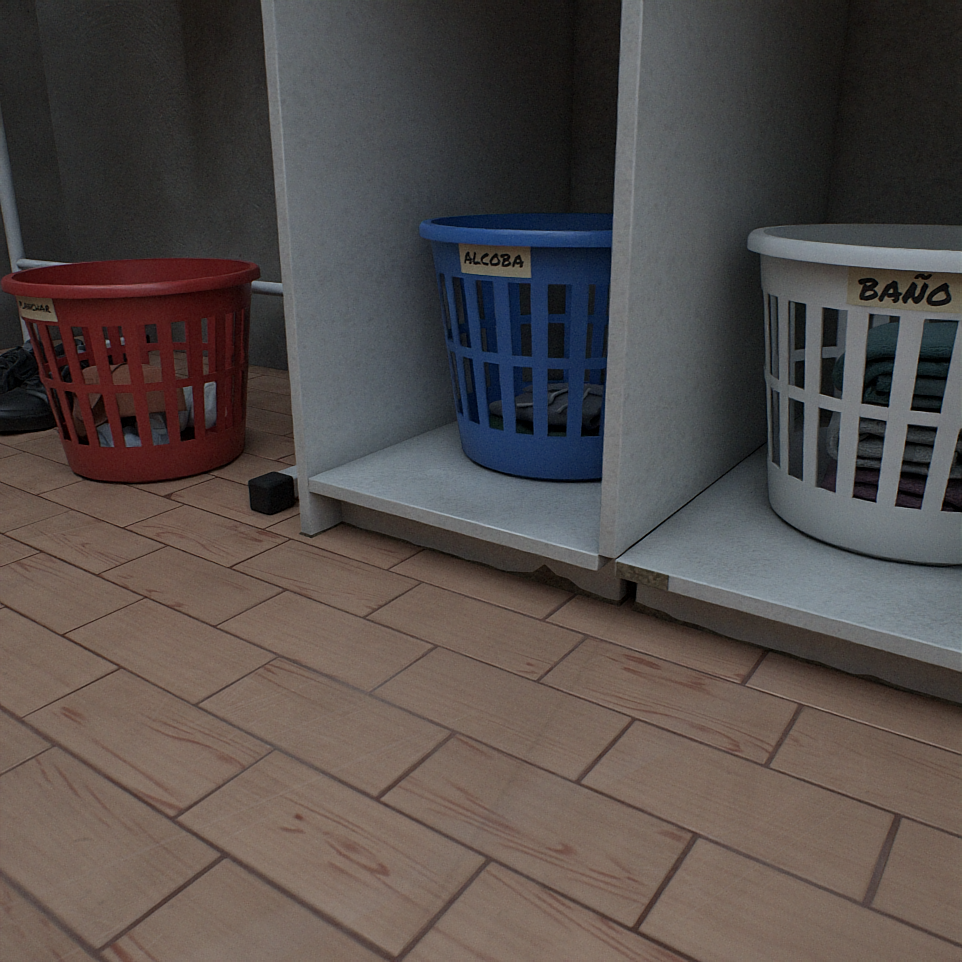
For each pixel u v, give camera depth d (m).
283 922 0.440
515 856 0.482
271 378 1.565
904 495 0.710
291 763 0.559
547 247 0.752
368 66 0.836
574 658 0.676
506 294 0.785
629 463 0.679
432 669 0.662
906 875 0.466
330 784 0.539
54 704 0.620
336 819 0.510
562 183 1.165
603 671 0.658
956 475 0.680
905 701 0.618
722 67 0.683
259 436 1.232
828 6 0.874
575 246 0.738
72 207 1.875
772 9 0.749
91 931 0.434
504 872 0.472
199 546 0.878
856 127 0.964
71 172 1.841
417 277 0.956
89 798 0.527
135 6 1.591
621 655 0.680
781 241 0.653
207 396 1.139
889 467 0.648
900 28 0.913
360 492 0.838
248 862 0.479
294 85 0.767
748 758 0.562
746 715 0.604
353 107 0.830
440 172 0.954
